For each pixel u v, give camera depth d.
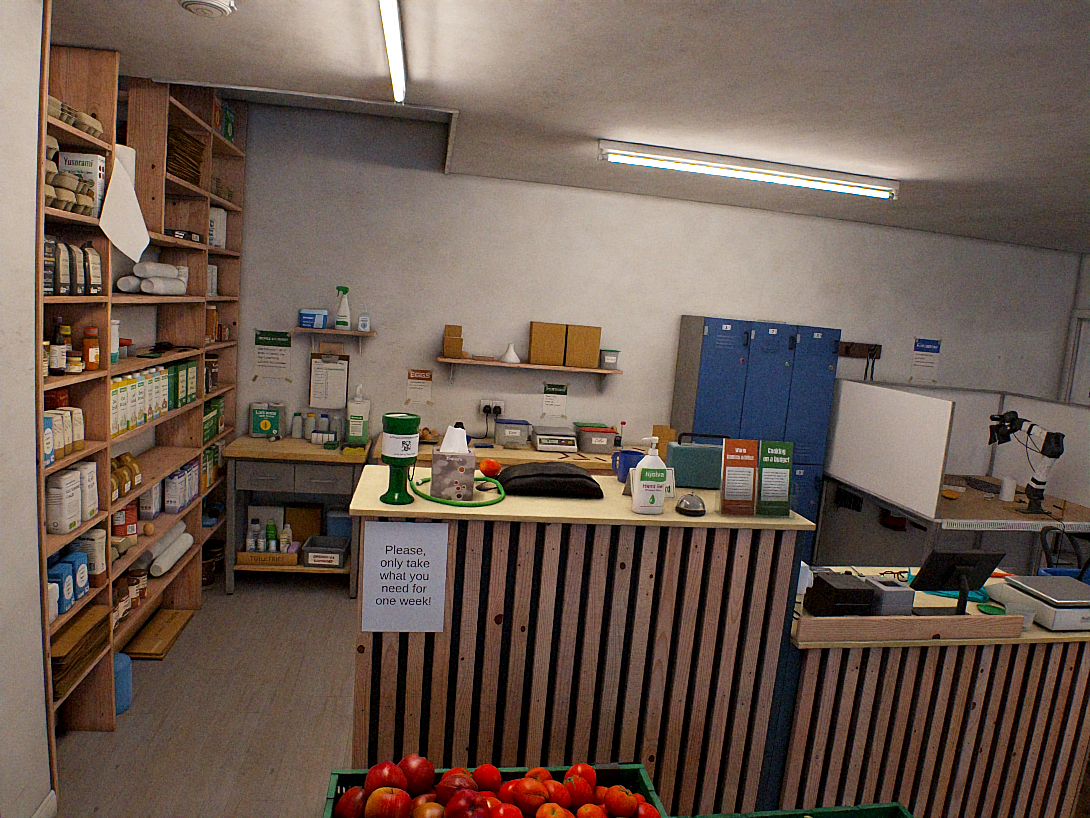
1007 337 5.153
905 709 2.184
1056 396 5.294
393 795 1.162
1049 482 4.522
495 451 4.244
